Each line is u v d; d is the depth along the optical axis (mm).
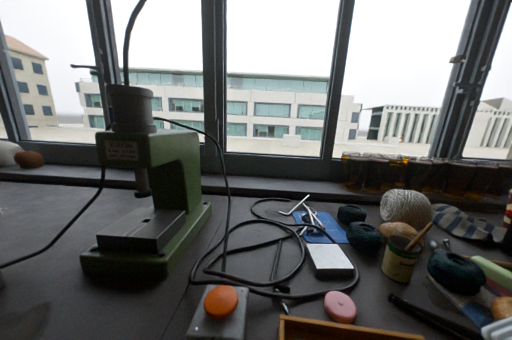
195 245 449
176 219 421
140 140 323
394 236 399
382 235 451
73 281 334
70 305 292
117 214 572
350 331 260
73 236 458
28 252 398
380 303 324
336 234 522
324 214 639
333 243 464
